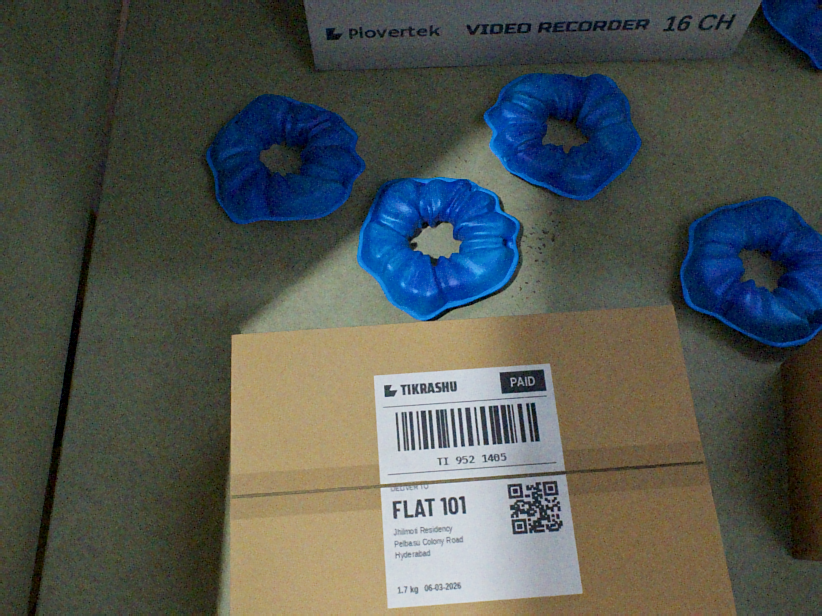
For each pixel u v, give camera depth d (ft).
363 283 1.999
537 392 1.484
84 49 2.009
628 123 2.063
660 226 2.055
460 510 1.408
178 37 2.271
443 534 1.393
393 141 2.147
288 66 2.235
